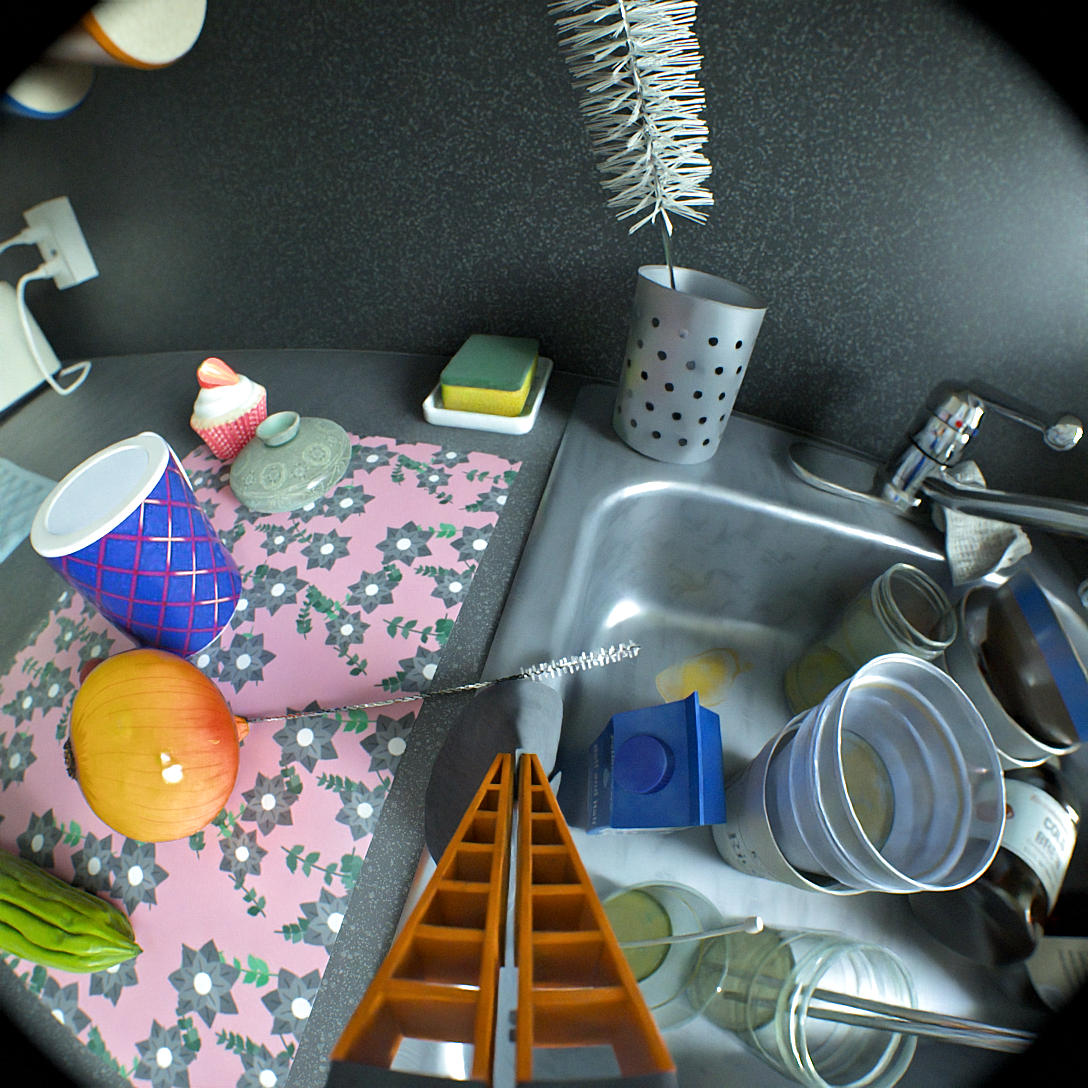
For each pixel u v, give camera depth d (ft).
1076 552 1.000
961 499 0.740
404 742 0.581
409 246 1.094
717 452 1.085
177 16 0.296
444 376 1.024
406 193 0.963
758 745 1.013
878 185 0.641
